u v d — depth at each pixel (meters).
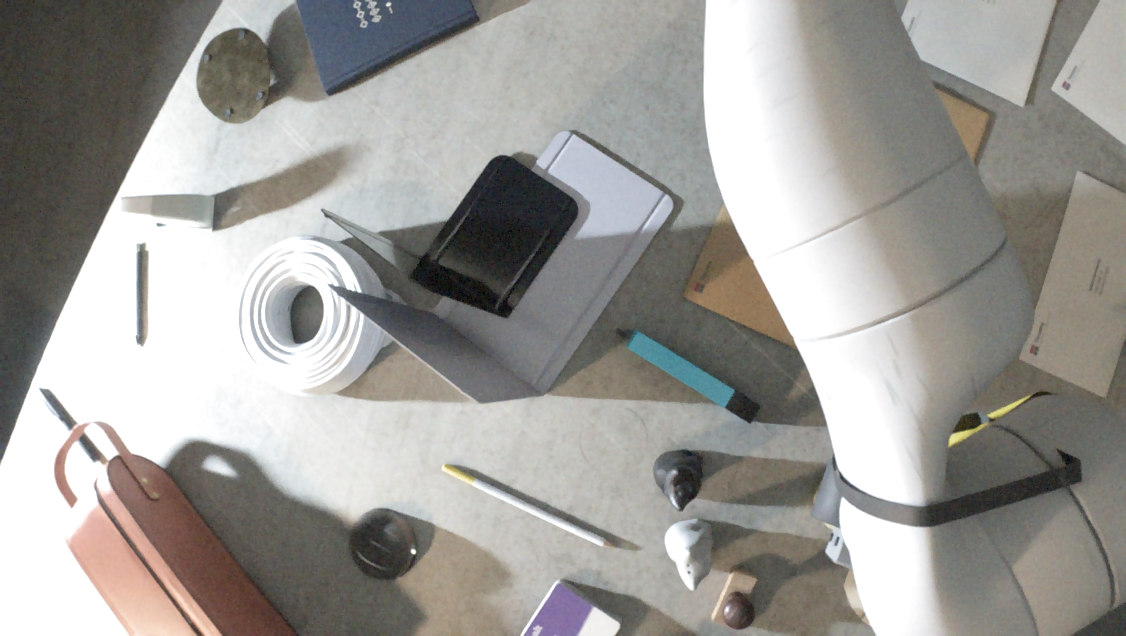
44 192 1.735
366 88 0.771
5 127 1.783
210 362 0.764
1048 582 0.166
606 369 0.706
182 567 0.654
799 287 0.181
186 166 0.794
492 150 0.744
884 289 0.165
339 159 0.766
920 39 0.695
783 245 0.179
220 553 0.721
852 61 0.159
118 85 1.733
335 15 0.767
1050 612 0.167
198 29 1.713
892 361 0.170
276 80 0.788
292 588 0.726
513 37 0.754
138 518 0.656
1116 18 0.669
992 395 0.654
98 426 0.709
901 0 0.703
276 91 0.787
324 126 0.773
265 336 0.700
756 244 0.189
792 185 0.169
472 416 0.718
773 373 0.685
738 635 0.663
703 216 0.708
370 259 0.749
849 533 0.211
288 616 0.723
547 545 0.696
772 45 0.164
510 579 0.697
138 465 0.715
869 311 0.169
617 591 0.683
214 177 0.787
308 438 0.739
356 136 0.766
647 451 0.693
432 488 0.716
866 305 0.169
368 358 0.709
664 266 0.708
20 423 0.795
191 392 0.764
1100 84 0.665
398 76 0.767
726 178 0.189
